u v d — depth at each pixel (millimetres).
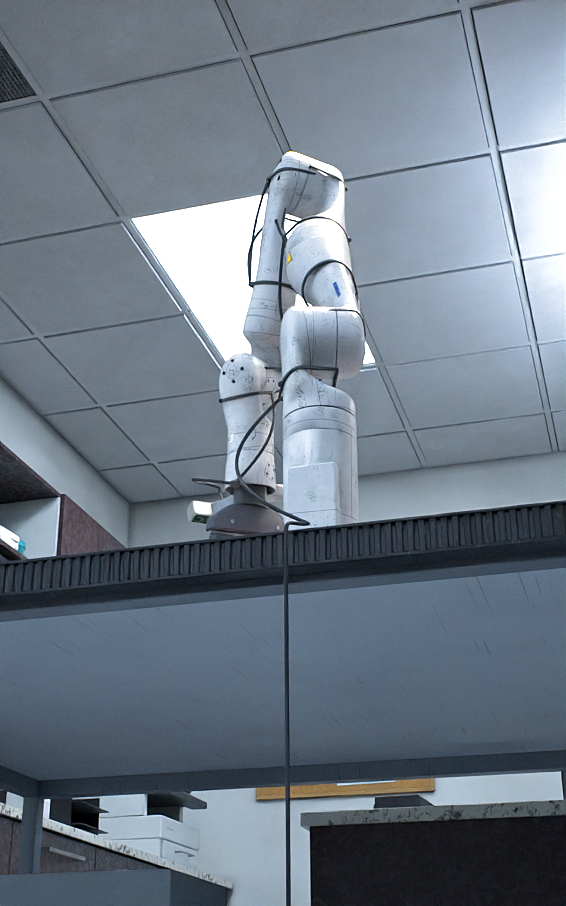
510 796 5215
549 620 1667
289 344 1556
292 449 1507
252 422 1824
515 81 3513
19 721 2208
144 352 4910
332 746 2399
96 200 4014
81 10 3269
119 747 2409
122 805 4998
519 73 3484
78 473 5748
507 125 3683
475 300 4560
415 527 1370
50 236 4199
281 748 2417
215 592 1453
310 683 1968
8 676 1930
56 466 5526
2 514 4837
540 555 1355
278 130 3714
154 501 6290
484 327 4735
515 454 5773
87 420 5454
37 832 2687
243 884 5392
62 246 4250
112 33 3344
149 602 1487
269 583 1435
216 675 1924
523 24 3314
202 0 3237
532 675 1923
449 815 2544
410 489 5907
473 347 4873
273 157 3817
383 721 2207
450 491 5843
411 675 1923
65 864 3924
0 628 1701
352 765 2534
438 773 2478
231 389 1840
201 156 3813
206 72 3480
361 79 3506
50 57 3426
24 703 2088
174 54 3416
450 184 3938
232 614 1644
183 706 2107
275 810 5480
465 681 1956
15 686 1986
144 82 3517
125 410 5368
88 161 3847
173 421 5465
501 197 4011
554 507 1334
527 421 5462
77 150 3799
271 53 3416
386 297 4542
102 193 3993
